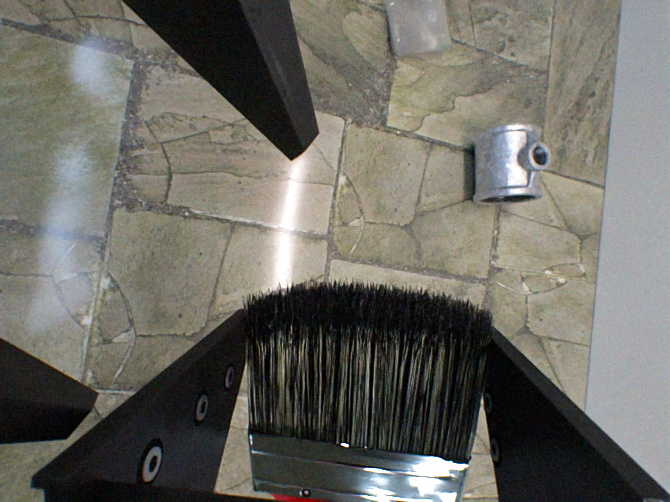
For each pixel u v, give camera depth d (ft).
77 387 0.257
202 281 1.225
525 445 0.271
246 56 0.240
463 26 1.545
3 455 1.059
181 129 1.217
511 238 1.590
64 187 1.118
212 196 1.240
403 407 0.373
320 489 0.400
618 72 1.772
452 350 0.360
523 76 1.629
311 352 0.376
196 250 1.222
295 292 0.377
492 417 0.340
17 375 0.220
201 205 1.230
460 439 0.370
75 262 1.122
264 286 1.283
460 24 1.541
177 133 1.214
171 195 1.204
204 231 1.230
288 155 0.324
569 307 1.673
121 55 1.171
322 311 0.373
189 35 0.260
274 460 0.401
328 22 1.374
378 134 1.421
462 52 1.541
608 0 1.789
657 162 1.553
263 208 1.288
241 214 1.266
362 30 1.413
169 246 1.198
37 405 0.210
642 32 1.693
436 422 0.370
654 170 1.559
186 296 1.209
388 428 0.379
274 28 0.228
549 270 1.645
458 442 0.371
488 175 1.382
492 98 1.579
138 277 1.170
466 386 0.365
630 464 0.182
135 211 1.172
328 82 1.368
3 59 1.082
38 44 1.108
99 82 1.152
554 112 1.675
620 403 1.548
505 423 0.310
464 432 0.368
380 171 1.420
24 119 1.093
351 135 1.389
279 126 0.290
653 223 1.532
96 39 1.152
